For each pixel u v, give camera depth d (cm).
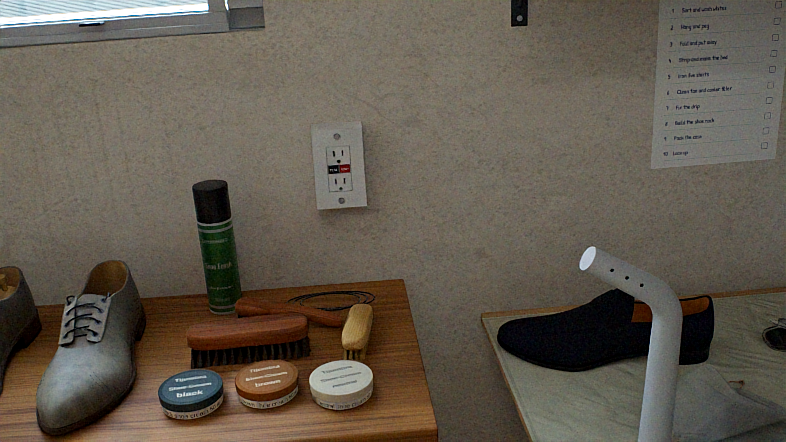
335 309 110.3
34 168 109.0
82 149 108.6
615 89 112.0
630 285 70.9
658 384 74.9
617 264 70.5
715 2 108.5
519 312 119.8
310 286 118.5
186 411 85.3
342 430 83.0
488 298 122.6
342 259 118.1
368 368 90.6
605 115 113.3
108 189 111.0
